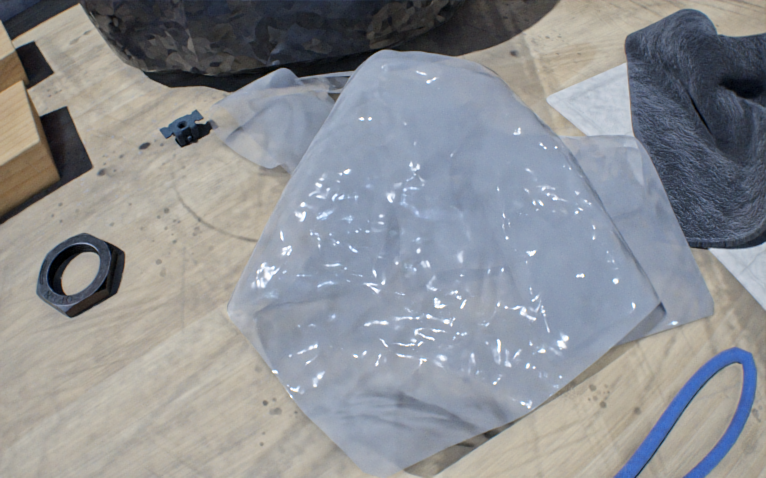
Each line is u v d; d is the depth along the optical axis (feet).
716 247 0.985
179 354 0.908
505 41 1.384
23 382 0.872
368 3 1.152
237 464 0.798
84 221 1.085
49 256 1.000
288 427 0.833
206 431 0.829
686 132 1.132
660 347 0.881
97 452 0.803
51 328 0.938
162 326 0.940
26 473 0.772
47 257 0.999
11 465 0.778
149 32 1.165
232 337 0.926
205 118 1.247
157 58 1.228
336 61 1.349
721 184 1.050
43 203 1.122
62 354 0.907
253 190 1.112
